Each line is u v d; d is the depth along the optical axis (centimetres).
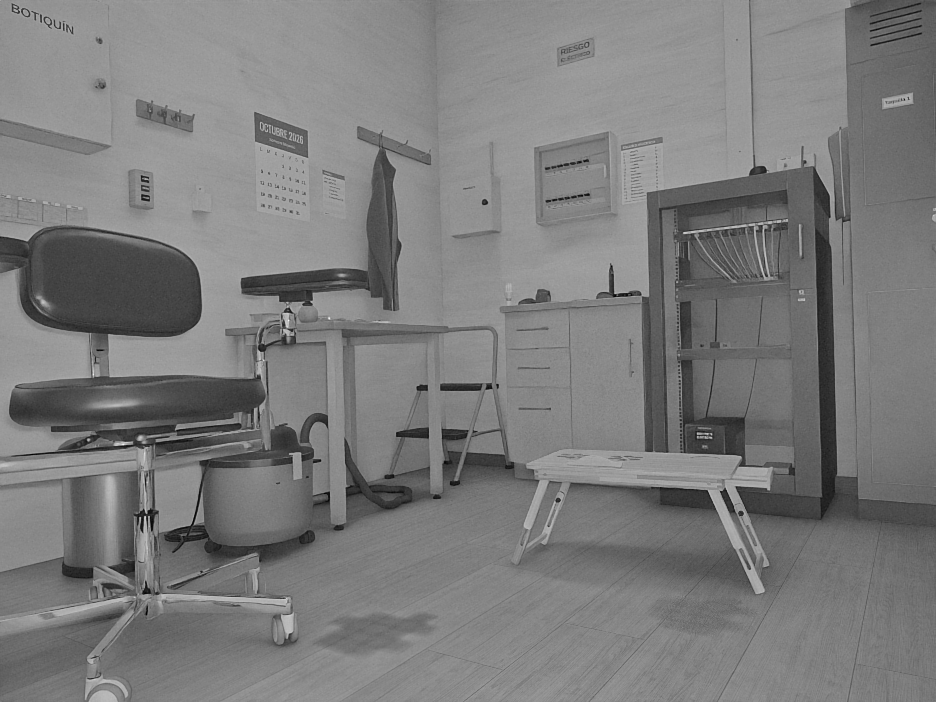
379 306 349.1
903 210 228.3
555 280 356.2
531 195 363.4
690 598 166.4
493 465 377.2
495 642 143.5
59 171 219.2
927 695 117.1
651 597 167.8
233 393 141.6
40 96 200.9
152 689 126.5
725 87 305.2
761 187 244.9
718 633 145.2
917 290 226.2
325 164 319.1
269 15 293.0
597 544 216.1
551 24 355.6
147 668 135.4
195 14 262.5
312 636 149.2
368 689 124.4
